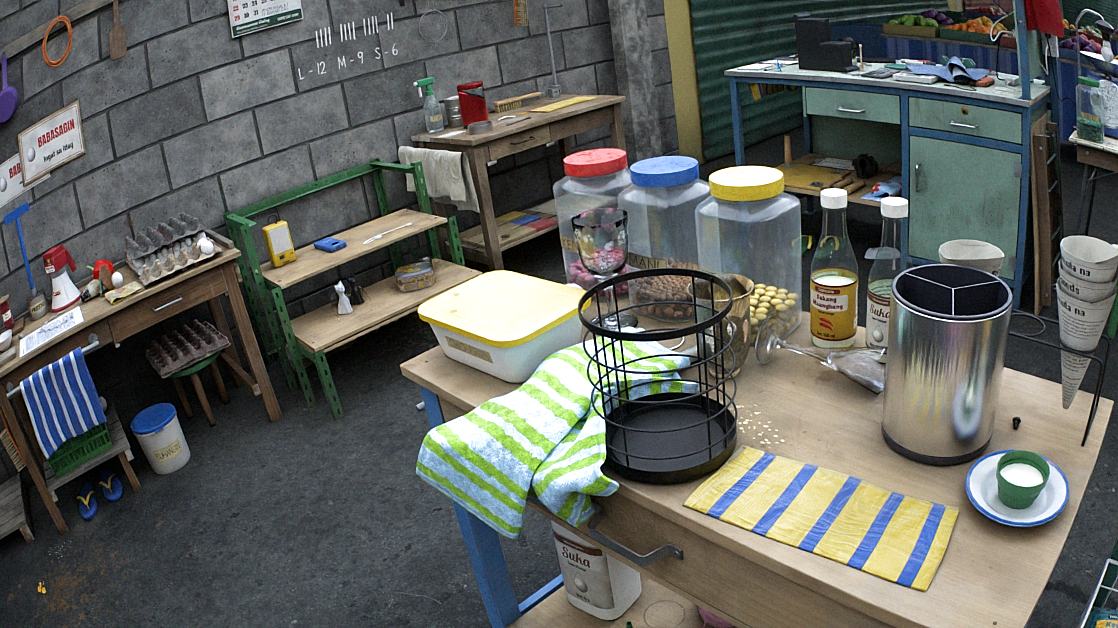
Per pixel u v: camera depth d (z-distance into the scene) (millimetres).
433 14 2994
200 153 2445
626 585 1246
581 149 3780
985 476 653
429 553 1755
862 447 750
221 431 2394
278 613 1581
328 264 2439
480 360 987
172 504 2009
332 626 1540
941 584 555
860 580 583
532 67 3434
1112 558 646
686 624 1221
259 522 1914
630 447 800
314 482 2074
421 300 2528
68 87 1946
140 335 2424
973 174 2358
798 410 830
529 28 3363
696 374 933
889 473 703
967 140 2322
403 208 3149
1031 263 2491
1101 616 620
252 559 1768
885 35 4680
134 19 2074
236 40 2419
